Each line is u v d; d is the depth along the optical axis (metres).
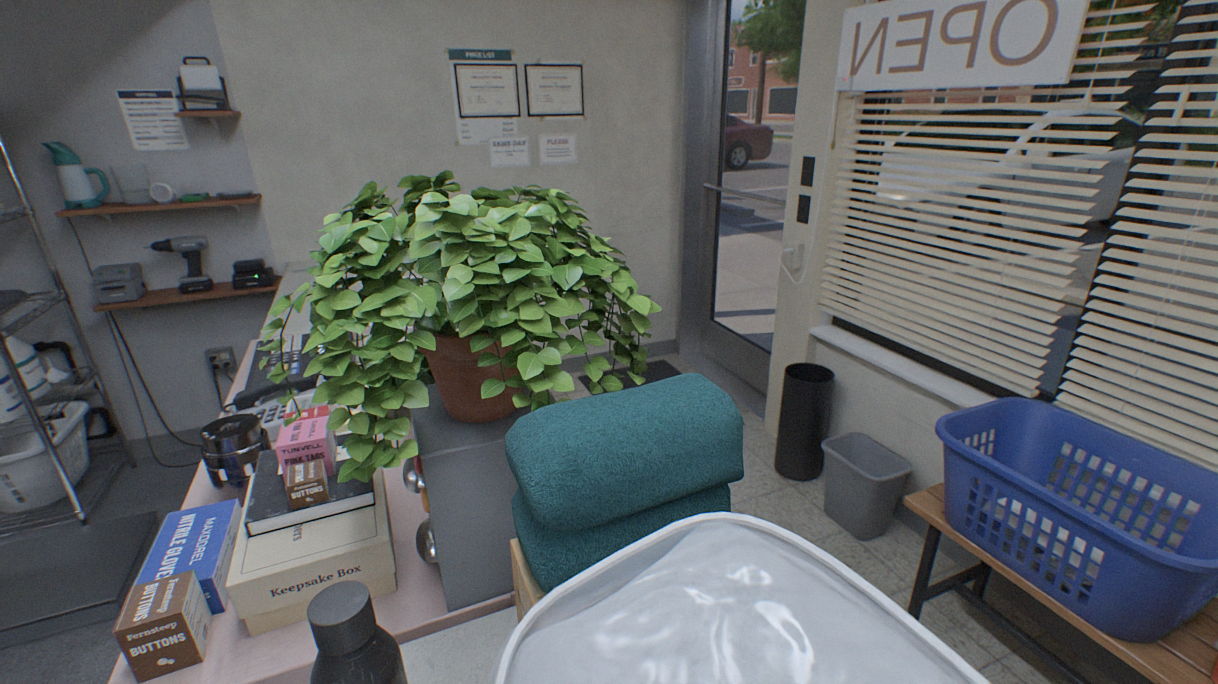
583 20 2.827
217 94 2.363
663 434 0.465
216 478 1.004
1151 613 1.151
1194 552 1.317
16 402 2.030
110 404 2.516
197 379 2.708
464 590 0.804
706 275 3.543
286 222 2.625
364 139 2.632
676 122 3.211
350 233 0.640
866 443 2.224
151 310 2.538
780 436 2.469
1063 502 1.206
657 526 0.490
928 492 1.697
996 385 1.852
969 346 1.825
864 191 2.256
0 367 1.988
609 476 0.441
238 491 1.016
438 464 0.718
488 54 2.709
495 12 2.661
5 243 2.265
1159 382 1.373
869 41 1.881
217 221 2.518
